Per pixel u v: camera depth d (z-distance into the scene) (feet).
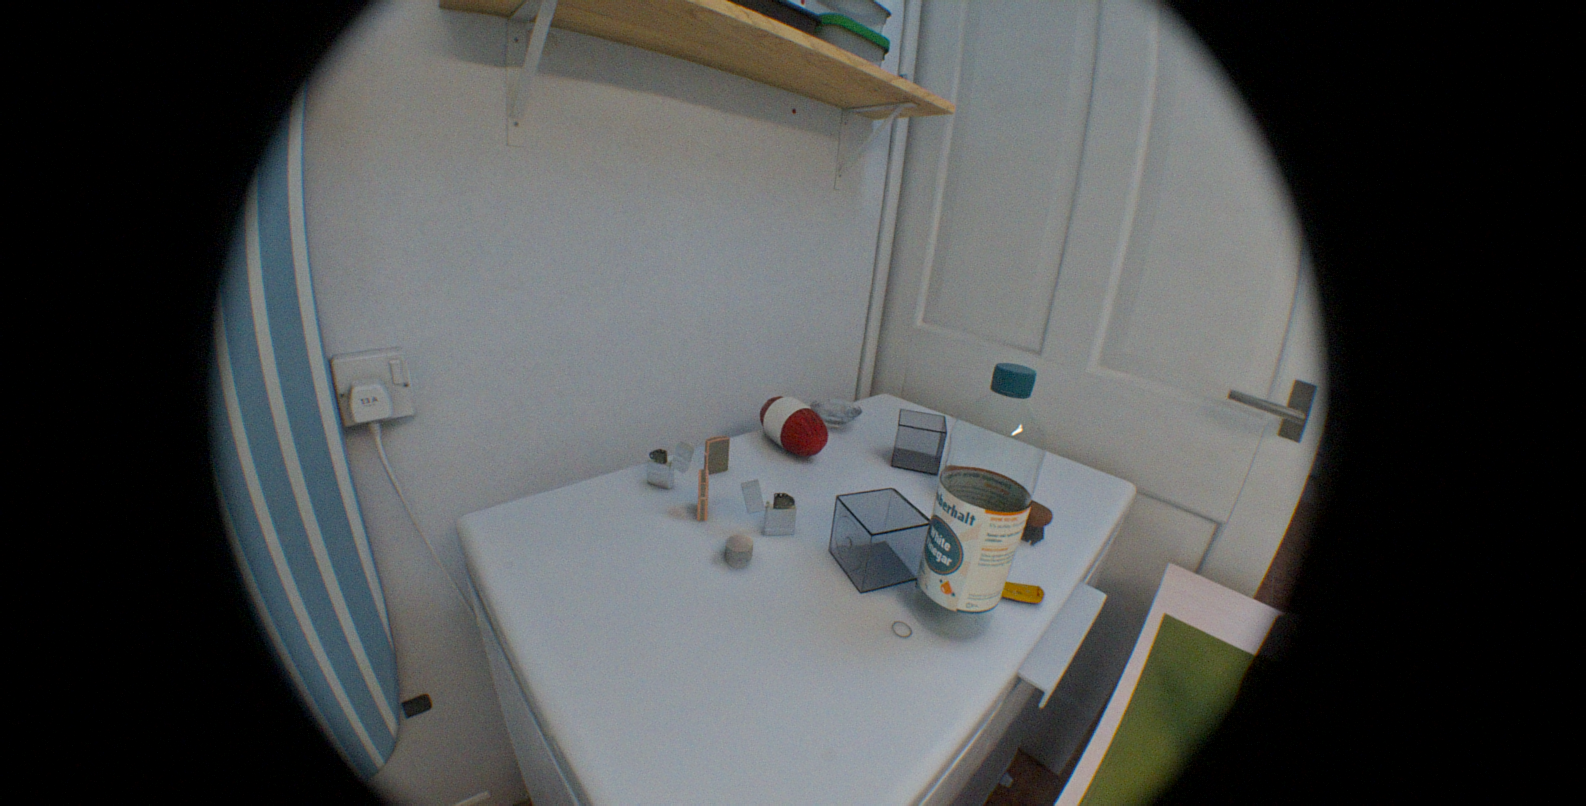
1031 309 3.255
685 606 1.558
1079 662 3.307
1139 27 2.363
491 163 1.968
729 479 2.353
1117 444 2.943
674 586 1.640
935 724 1.204
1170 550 2.771
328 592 1.744
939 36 3.341
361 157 1.638
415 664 2.343
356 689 1.904
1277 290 2.156
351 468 1.747
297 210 1.356
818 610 1.586
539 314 2.314
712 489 2.255
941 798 1.449
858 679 1.335
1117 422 2.925
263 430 1.457
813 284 3.544
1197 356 2.534
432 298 1.976
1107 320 2.907
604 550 1.786
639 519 1.989
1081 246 2.922
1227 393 2.449
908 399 4.138
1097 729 1.542
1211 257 2.392
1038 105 2.950
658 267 2.669
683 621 1.496
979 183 3.368
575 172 2.221
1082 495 2.439
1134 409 2.836
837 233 3.554
